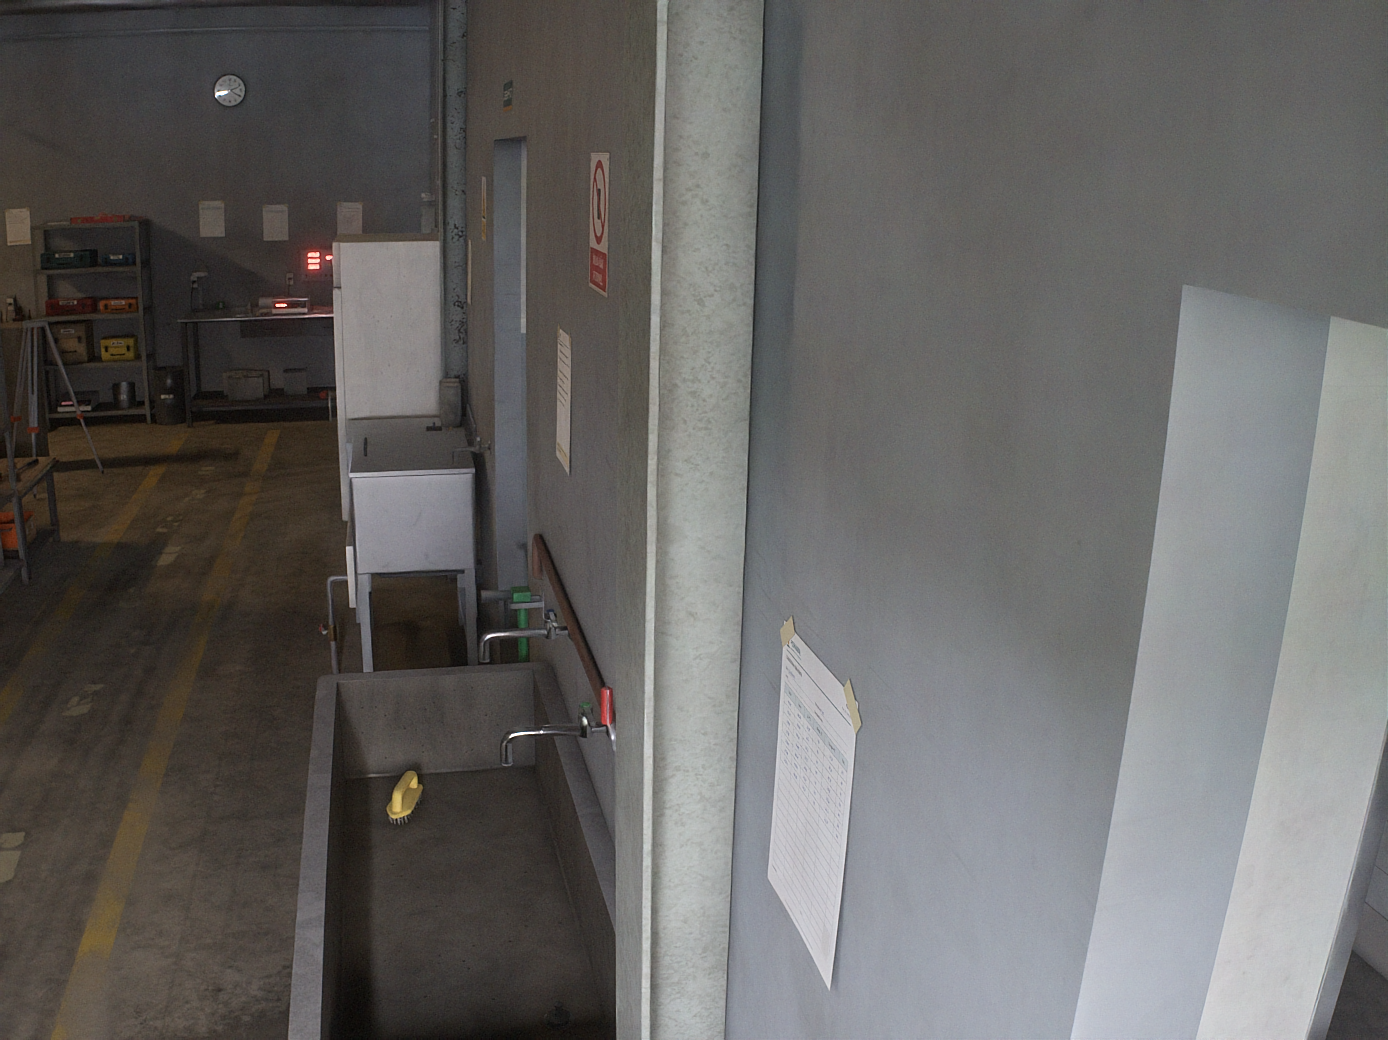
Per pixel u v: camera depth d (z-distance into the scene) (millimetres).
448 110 5826
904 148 918
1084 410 695
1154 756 675
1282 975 761
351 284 6056
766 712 1342
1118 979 720
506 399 4649
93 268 9445
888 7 927
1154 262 618
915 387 924
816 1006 1210
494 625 5129
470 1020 2252
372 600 5721
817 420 1142
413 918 2563
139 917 3469
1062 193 702
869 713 1045
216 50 9619
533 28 3141
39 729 4588
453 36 5730
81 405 9768
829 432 1112
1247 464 636
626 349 1336
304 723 4789
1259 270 537
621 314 1356
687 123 1243
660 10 1128
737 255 1295
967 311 833
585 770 2672
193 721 4748
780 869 1299
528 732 2291
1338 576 674
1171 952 725
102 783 4222
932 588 911
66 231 9712
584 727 2312
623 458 1379
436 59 8497
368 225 10350
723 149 1260
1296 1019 779
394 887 2672
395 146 10218
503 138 4021
